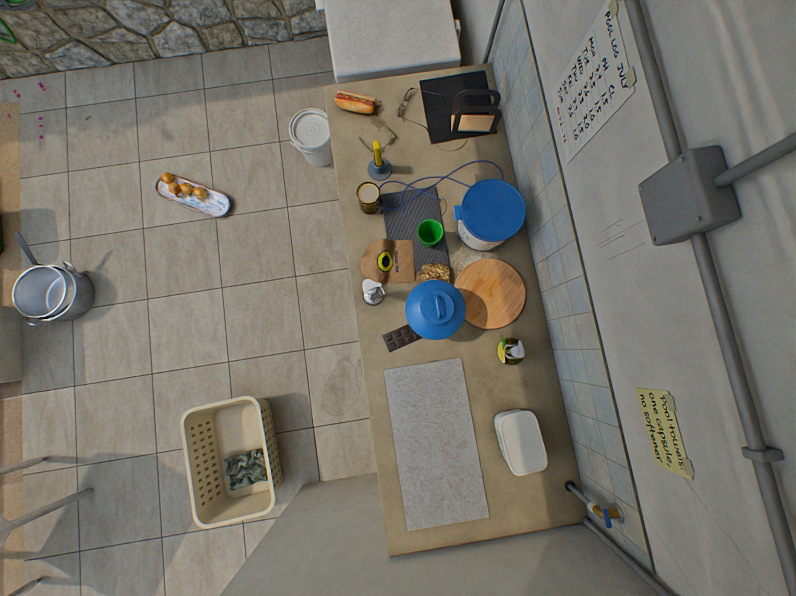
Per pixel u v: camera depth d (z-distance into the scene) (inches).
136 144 89.59
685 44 22.02
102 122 90.37
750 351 20.94
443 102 52.75
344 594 39.48
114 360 82.18
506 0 46.11
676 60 22.82
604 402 37.04
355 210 50.42
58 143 89.52
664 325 27.43
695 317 24.45
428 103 52.73
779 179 18.03
